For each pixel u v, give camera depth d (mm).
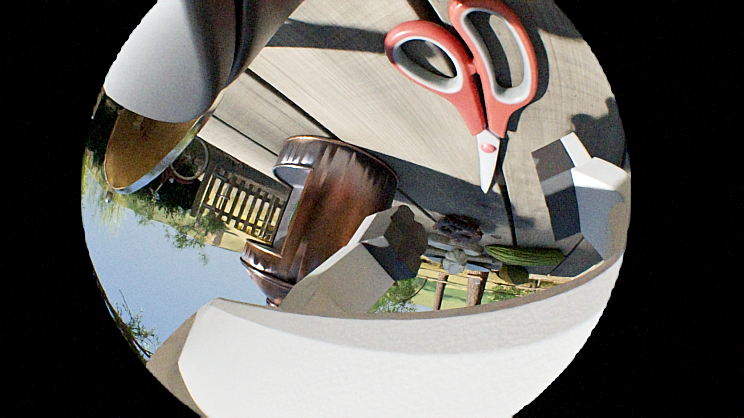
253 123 271
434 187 293
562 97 95
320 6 101
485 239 461
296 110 220
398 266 72
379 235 69
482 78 105
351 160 251
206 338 54
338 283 70
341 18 108
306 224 231
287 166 257
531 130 136
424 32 92
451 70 122
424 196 334
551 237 317
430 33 91
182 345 59
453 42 93
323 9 103
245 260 242
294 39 130
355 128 220
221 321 58
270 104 218
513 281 645
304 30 121
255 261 231
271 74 172
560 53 69
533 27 67
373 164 260
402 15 96
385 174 271
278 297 234
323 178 243
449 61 118
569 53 63
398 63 117
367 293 73
